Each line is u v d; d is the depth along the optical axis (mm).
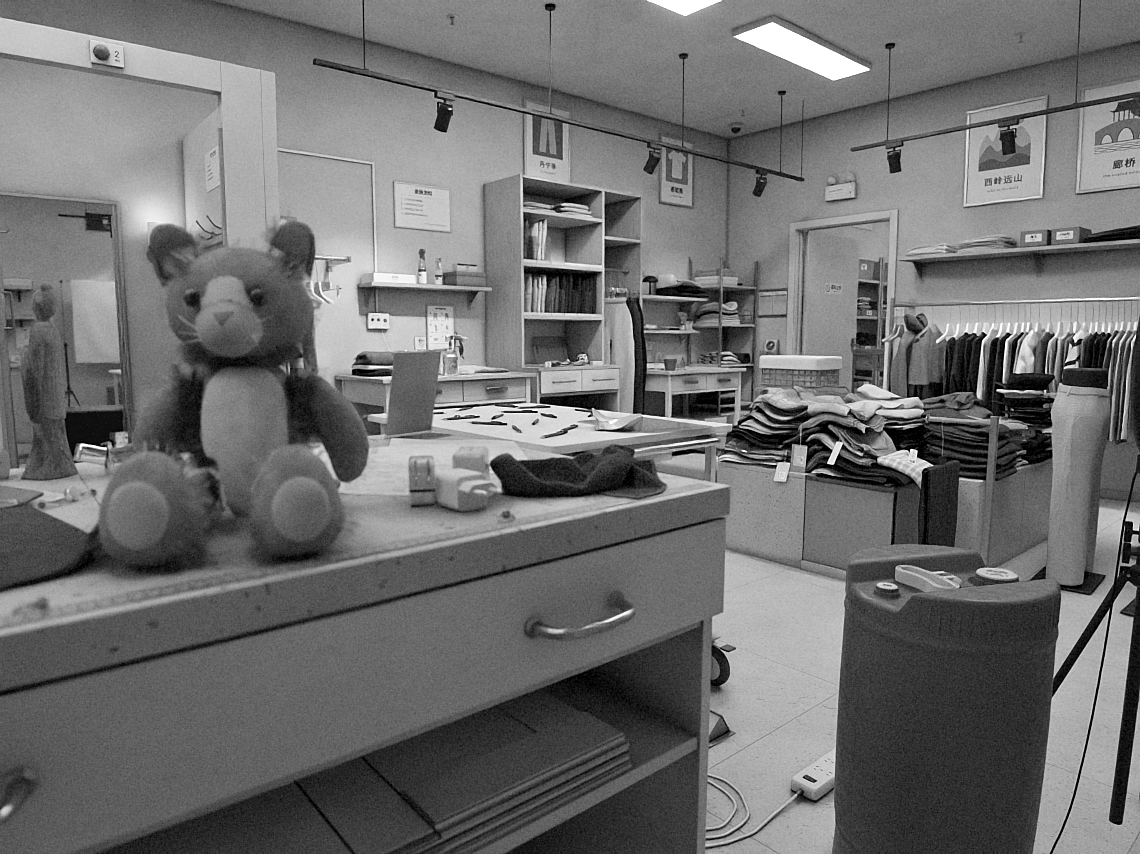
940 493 2903
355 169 4718
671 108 6130
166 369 4116
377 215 4845
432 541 636
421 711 632
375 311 4901
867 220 6068
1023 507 3607
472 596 655
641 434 1976
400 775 779
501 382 4809
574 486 819
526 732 867
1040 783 1228
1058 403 3100
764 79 5421
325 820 719
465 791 742
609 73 5312
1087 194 4864
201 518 569
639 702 1005
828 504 3320
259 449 684
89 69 2644
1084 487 3039
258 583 529
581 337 5814
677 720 952
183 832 685
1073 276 4972
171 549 549
